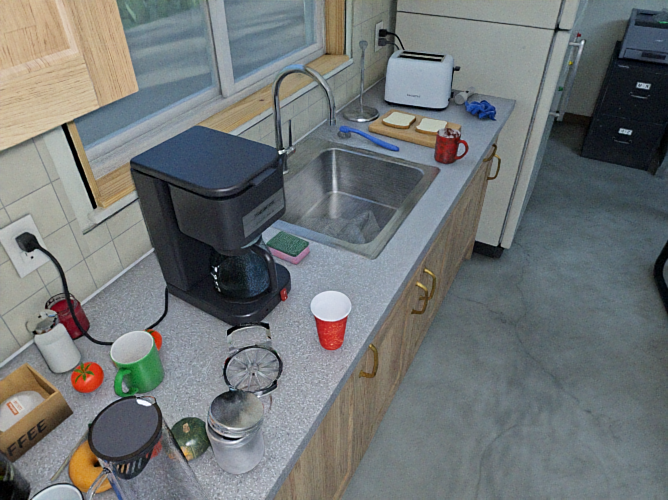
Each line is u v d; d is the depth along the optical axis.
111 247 1.106
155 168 0.851
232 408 0.737
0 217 0.854
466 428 1.803
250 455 0.747
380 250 1.215
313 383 0.905
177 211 0.880
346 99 1.969
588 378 1.972
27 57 0.531
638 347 2.096
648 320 2.222
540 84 1.976
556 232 2.776
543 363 2.037
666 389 1.922
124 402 0.571
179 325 1.025
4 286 0.900
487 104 1.922
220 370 0.931
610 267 2.525
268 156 0.882
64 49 0.566
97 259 1.080
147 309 1.063
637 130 3.222
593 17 3.495
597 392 1.918
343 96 1.937
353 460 1.444
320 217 1.635
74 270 1.033
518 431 1.789
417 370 2.018
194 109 1.379
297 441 0.812
